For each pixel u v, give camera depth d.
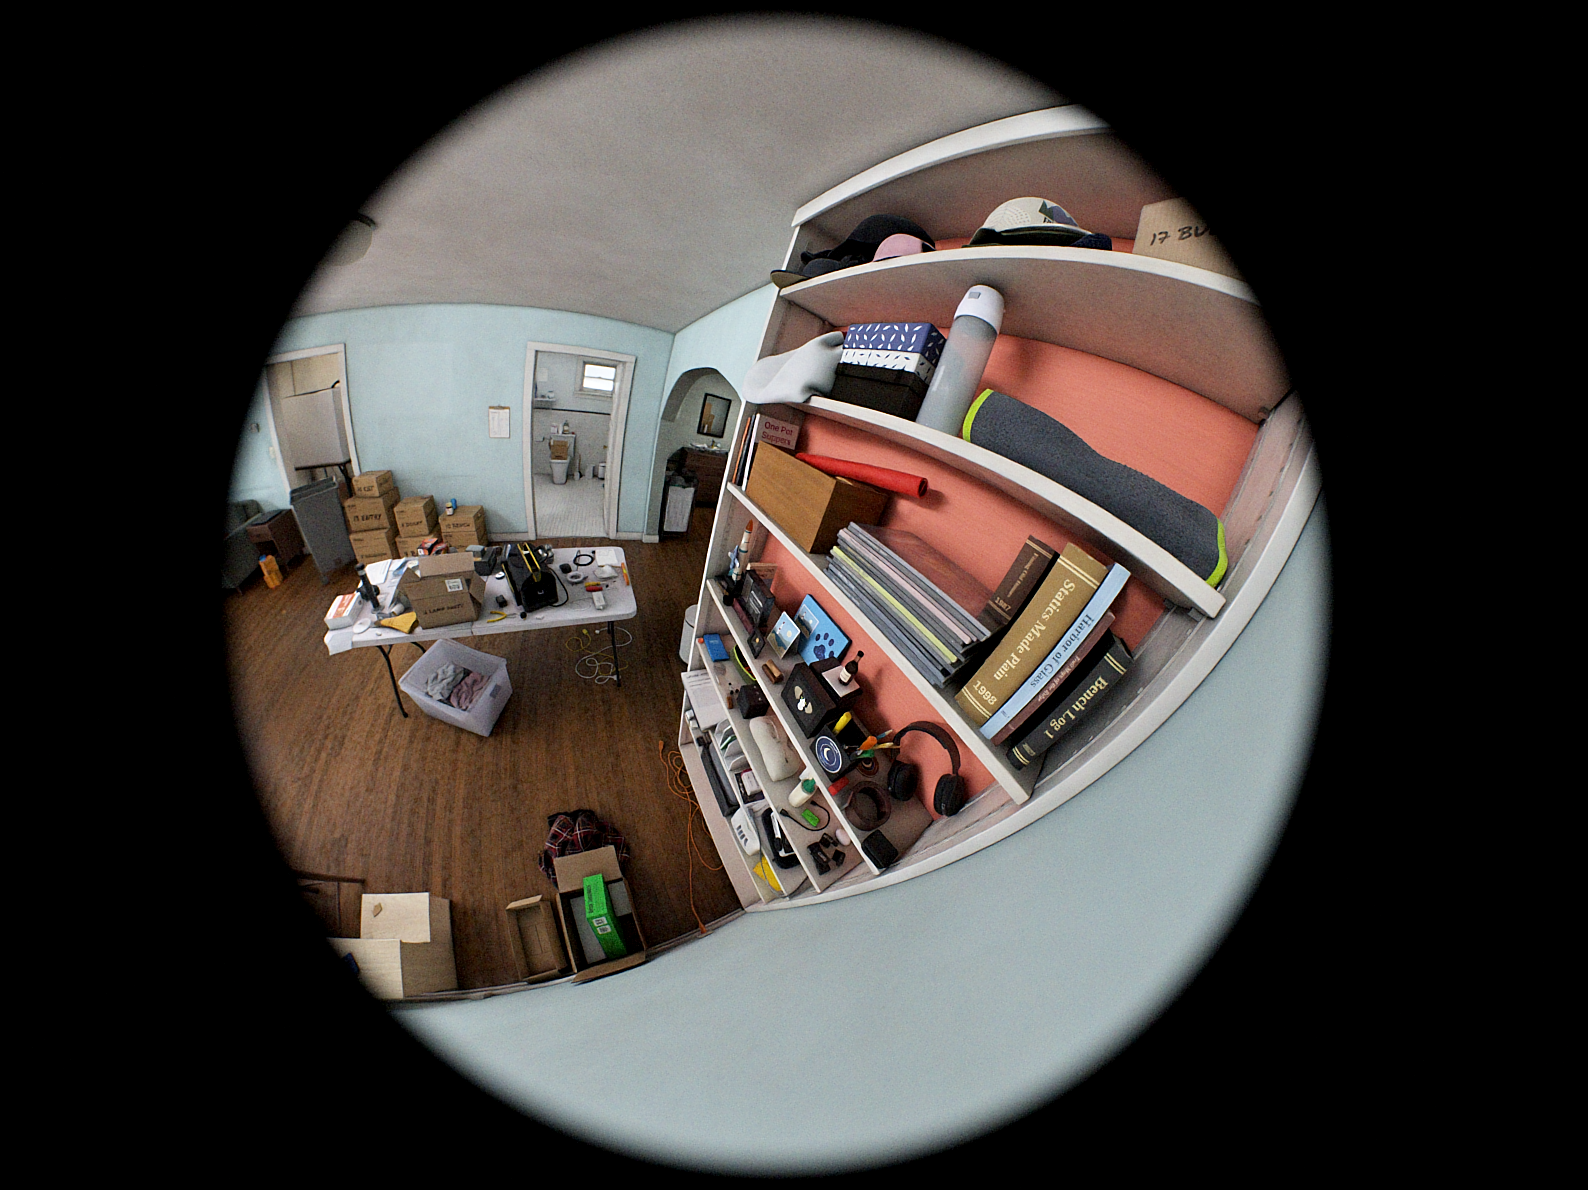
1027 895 0.130
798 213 0.455
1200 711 0.092
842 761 0.530
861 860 0.649
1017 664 0.278
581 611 1.402
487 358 1.635
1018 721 0.272
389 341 0.949
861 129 0.189
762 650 0.834
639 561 3.241
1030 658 0.266
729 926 0.830
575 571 1.629
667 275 1.030
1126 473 0.176
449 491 2.038
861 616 0.460
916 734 0.585
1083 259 0.124
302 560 0.992
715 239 0.673
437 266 0.559
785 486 0.639
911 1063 0.052
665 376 2.661
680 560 3.536
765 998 0.195
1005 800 0.302
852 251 0.439
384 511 1.443
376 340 0.856
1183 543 0.132
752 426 0.760
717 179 0.378
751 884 1.131
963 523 0.487
